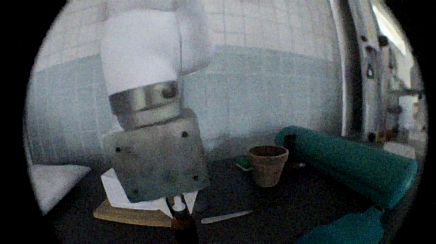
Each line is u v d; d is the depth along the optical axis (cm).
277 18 80.2
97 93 59.1
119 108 12.6
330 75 99.0
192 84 72.5
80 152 59.4
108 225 24.8
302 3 84.1
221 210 33.2
